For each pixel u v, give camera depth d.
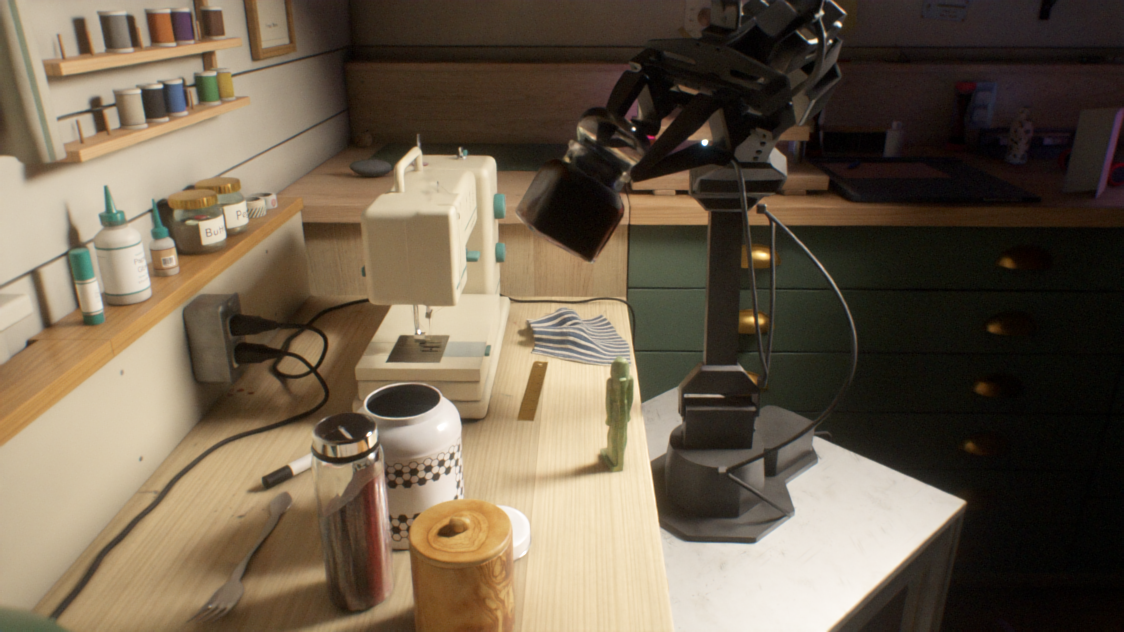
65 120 0.879
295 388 1.107
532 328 1.305
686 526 1.012
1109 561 1.701
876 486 1.110
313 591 0.734
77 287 0.837
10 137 0.674
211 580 0.748
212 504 0.858
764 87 0.564
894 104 1.928
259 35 1.368
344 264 1.478
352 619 0.702
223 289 1.090
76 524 0.774
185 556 0.780
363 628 0.692
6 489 0.679
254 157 1.400
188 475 0.909
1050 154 1.793
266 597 0.727
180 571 0.759
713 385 1.025
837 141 1.862
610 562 0.772
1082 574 1.797
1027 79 1.904
